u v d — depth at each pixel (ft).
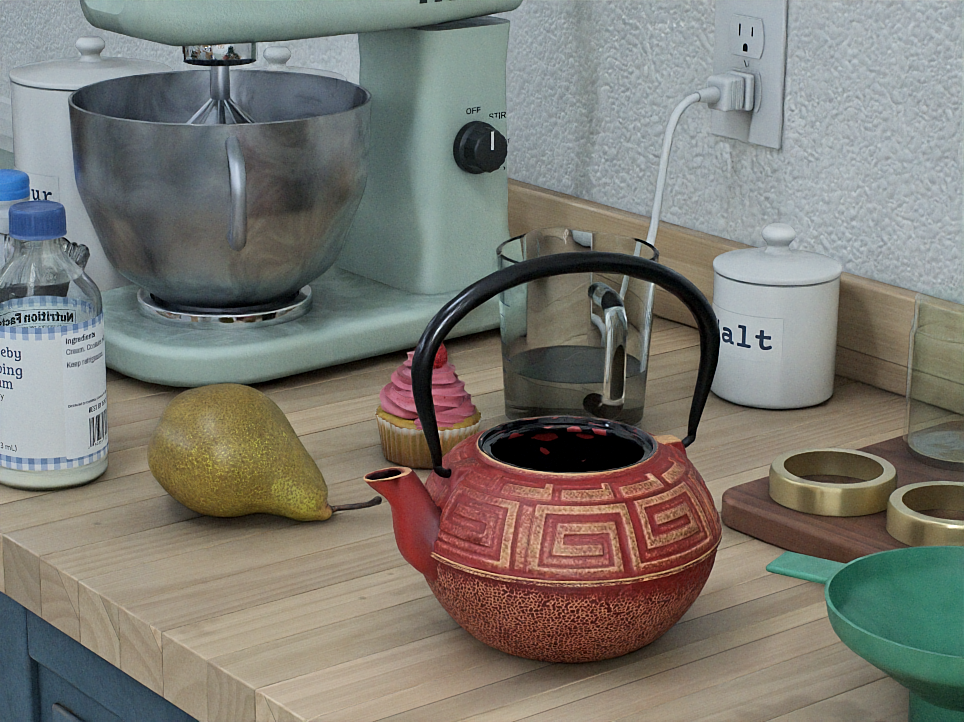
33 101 5.915
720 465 4.838
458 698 3.762
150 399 5.224
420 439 4.763
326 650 3.936
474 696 3.770
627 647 3.858
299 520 4.491
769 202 5.619
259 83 5.722
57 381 4.585
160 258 5.237
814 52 5.421
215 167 5.107
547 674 3.853
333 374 5.414
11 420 4.609
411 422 4.768
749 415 5.153
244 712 3.828
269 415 4.459
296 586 4.201
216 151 5.095
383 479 3.803
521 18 6.230
